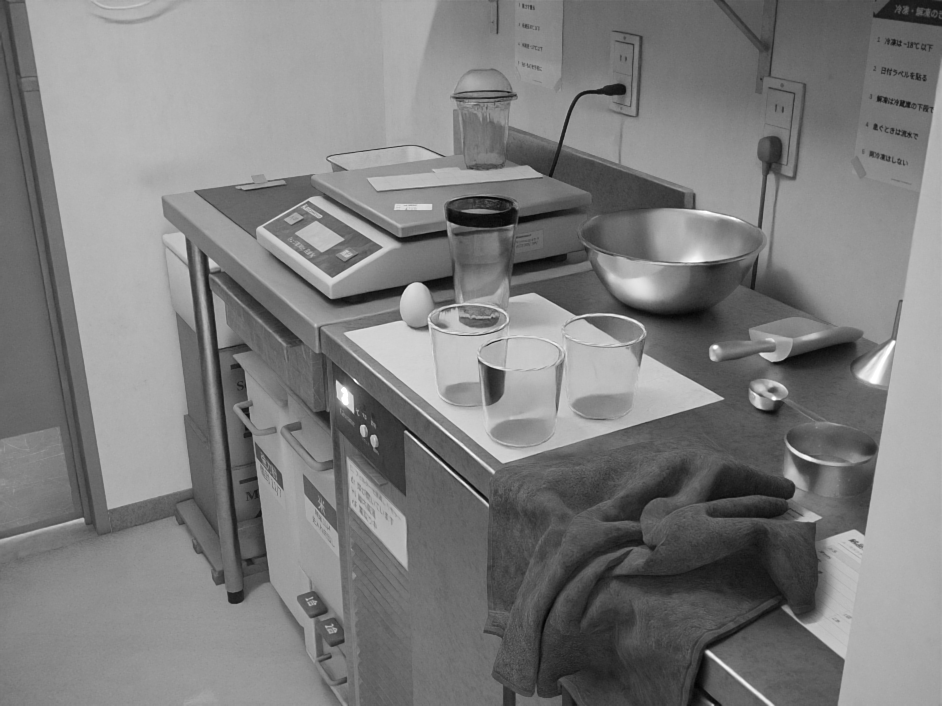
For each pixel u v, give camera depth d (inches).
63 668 81.72
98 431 94.56
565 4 70.96
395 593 54.69
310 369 57.47
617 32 66.50
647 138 66.53
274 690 79.43
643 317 54.95
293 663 82.13
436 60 87.44
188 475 100.37
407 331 53.34
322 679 80.49
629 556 34.18
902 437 18.50
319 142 95.50
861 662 20.46
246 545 91.36
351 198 60.73
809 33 53.99
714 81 60.48
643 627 33.32
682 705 32.44
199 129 89.87
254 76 90.63
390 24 93.14
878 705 20.30
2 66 83.84
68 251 88.01
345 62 94.15
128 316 92.35
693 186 63.78
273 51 90.70
